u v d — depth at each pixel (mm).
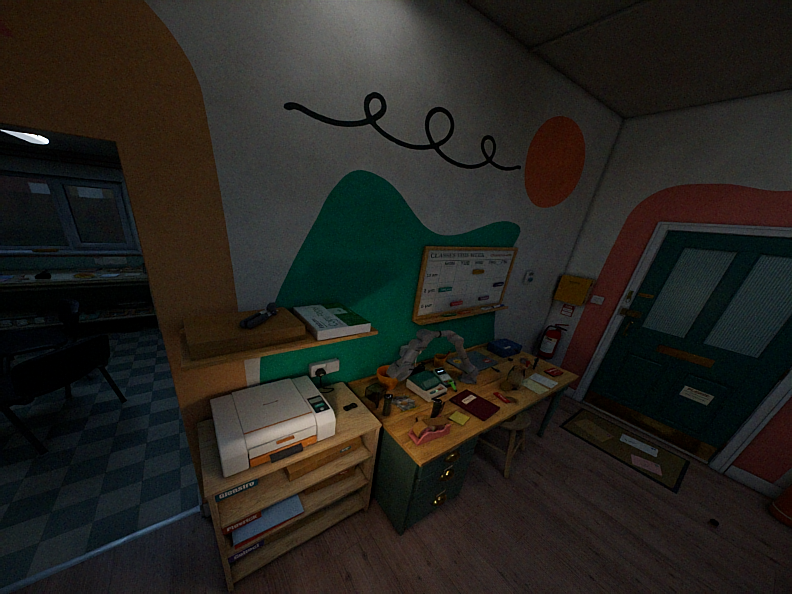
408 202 1357
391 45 1041
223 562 1067
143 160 805
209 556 1271
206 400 1194
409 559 1322
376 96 1084
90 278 2844
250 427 1024
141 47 721
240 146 914
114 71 713
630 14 1121
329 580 1223
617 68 1489
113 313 3192
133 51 717
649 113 1992
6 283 2512
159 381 2455
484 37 1233
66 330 3214
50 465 1629
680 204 1949
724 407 1925
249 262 1070
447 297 1792
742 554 1462
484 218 1704
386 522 1474
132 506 1449
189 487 1569
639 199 2117
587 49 1356
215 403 1129
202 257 979
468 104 1324
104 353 1933
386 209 1306
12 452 1689
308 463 1198
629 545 1461
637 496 1741
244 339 890
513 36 1308
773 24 1112
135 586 1153
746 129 1684
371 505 1554
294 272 1183
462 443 1284
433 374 1631
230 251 1019
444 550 1370
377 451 1483
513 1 1105
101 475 1595
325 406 1164
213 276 1021
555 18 1175
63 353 1642
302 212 1104
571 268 2560
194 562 1245
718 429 1963
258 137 931
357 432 1209
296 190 1060
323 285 1283
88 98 707
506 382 1690
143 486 1554
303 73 929
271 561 1272
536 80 1496
